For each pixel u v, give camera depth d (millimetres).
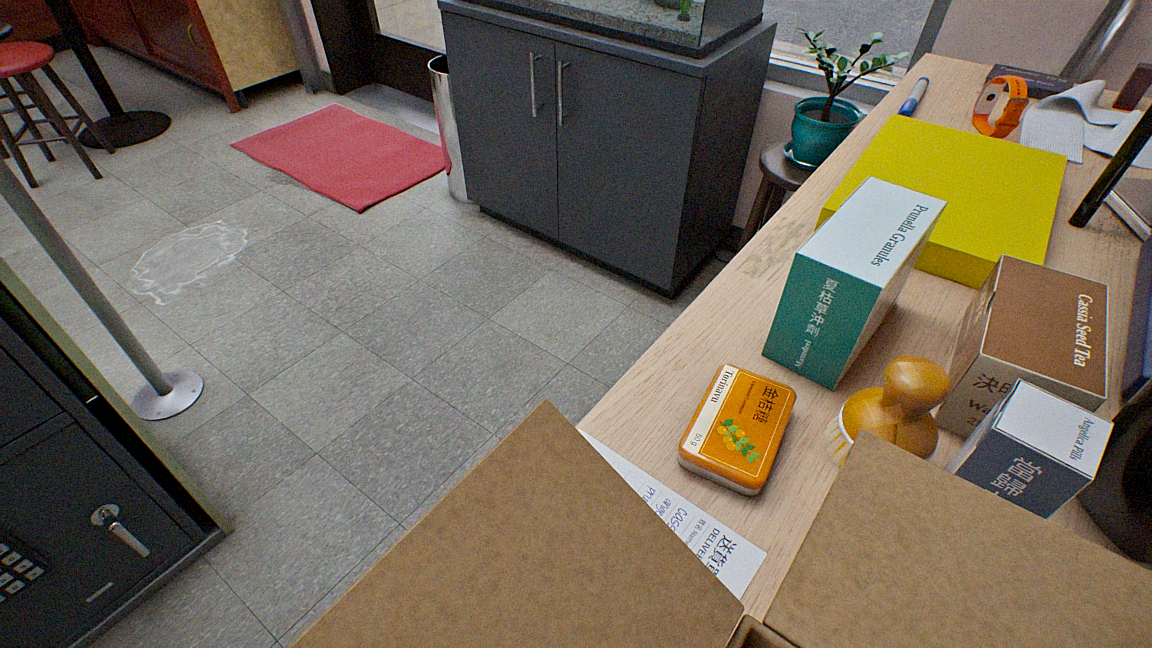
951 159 649
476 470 180
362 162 2439
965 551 214
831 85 1294
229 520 1297
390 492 1346
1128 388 432
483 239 2055
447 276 1908
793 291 426
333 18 2732
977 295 476
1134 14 844
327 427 1477
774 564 357
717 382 433
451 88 1824
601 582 181
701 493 391
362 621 152
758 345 490
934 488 232
